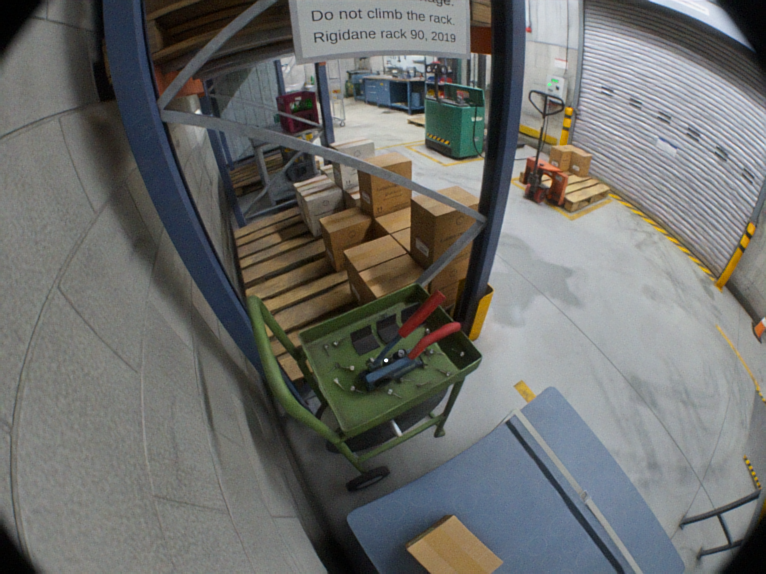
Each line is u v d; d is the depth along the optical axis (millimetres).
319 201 2011
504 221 2475
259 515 511
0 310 87
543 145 3813
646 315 1587
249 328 806
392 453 1215
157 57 340
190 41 360
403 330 610
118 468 201
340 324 796
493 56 631
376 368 654
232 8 432
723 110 788
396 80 5438
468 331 1574
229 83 3074
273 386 409
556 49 2575
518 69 622
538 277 1952
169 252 749
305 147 584
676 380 1159
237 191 3159
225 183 2135
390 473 1144
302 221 2384
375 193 1625
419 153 3762
